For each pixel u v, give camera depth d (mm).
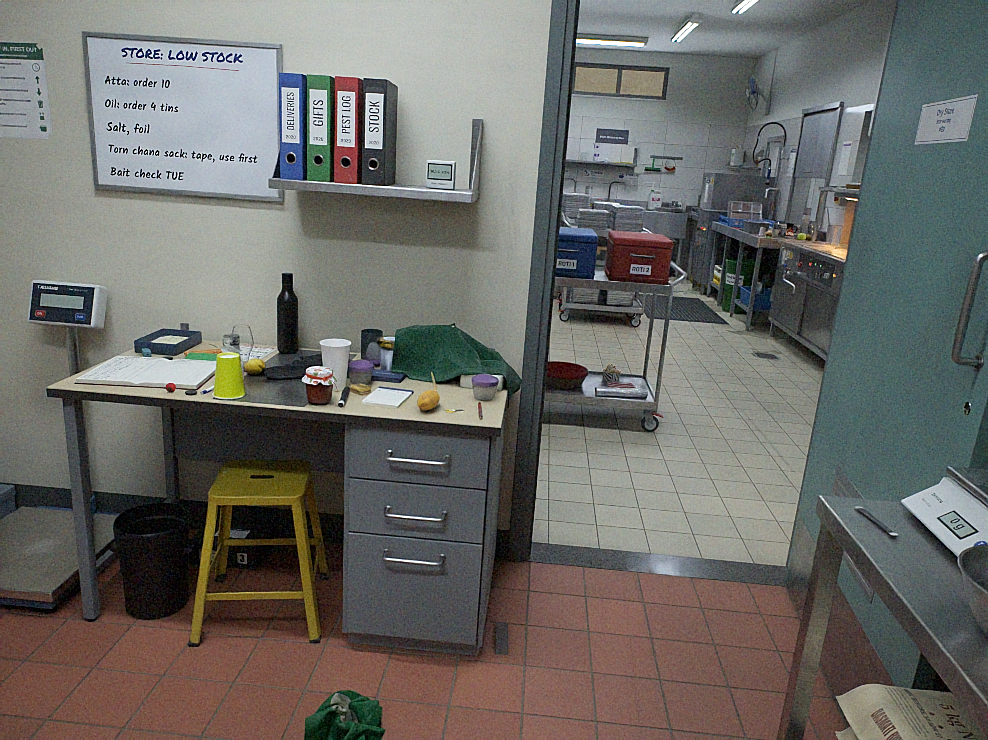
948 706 1359
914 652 1690
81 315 2512
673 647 2338
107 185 2500
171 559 2272
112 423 2755
